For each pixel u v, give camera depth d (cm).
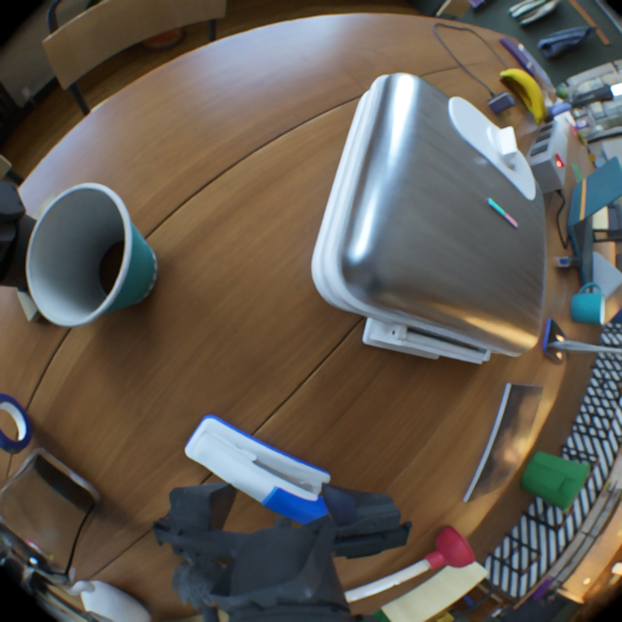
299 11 95.3
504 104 32.7
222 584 7.3
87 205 10.7
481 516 36.4
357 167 15.8
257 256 21.5
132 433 17.4
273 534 10.0
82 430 15.3
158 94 17.1
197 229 19.7
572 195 52.1
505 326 17.9
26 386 12.7
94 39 14.5
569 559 142.3
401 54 28.1
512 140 16.3
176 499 11.8
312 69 22.9
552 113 46.6
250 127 20.9
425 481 28.9
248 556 8.3
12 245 8.1
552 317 41.5
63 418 14.5
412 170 14.2
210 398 20.1
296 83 22.3
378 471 26.1
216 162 20.0
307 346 23.1
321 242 17.5
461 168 15.7
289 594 5.5
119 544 14.6
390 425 26.4
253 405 21.4
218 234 20.4
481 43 41.9
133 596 12.5
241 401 21.1
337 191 17.8
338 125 24.1
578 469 128.5
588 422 231.4
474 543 164.0
